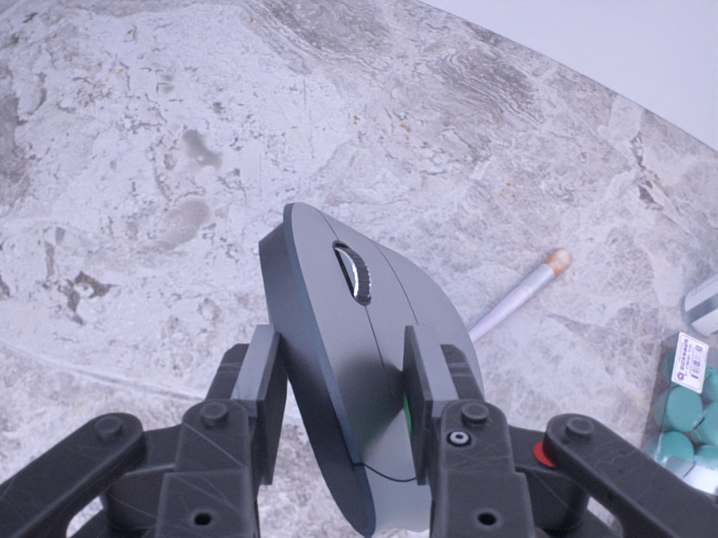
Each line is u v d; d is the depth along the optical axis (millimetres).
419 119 504
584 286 442
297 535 347
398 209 460
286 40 541
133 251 427
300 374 119
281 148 479
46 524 62
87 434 81
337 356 118
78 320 398
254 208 451
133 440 81
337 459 112
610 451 80
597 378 408
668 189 496
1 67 514
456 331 171
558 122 518
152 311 407
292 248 129
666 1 421
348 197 462
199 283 420
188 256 429
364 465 110
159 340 398
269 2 568
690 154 520
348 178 470
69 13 555
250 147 478
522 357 412
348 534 349
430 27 565
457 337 170
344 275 137
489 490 66
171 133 480
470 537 58
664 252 463
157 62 519
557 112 524
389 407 127
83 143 471
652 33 459
